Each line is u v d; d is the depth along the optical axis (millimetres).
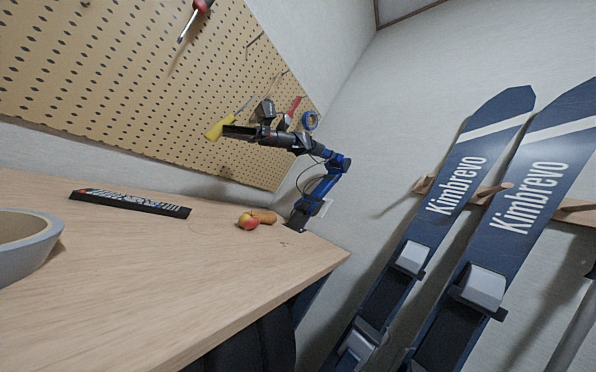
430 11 689
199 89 421
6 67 244
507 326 314
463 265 342
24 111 269
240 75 474
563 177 324
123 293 135
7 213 133
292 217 590
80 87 296
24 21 239
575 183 326
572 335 249
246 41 447
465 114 480
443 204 409
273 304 203
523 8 489
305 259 342
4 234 135
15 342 88
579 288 285
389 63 722
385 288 392
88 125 322
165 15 328
